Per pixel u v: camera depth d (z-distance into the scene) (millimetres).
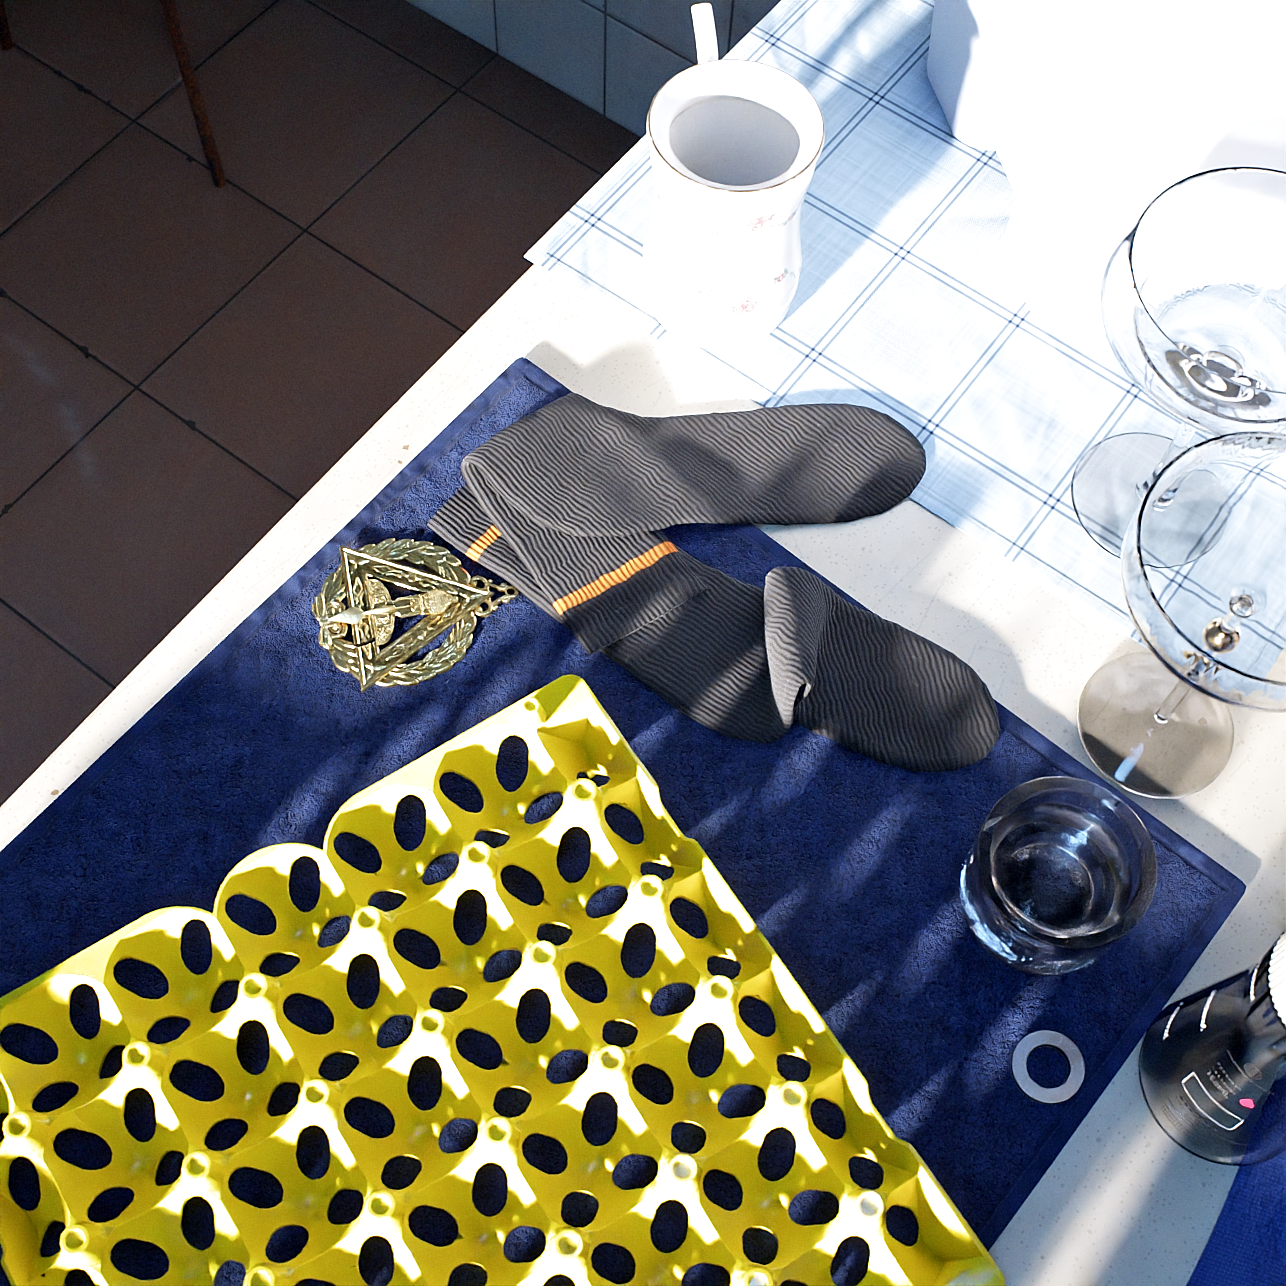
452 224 1821
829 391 839
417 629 769
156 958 681
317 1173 669
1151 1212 674
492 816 729
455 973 701
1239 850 742
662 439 818
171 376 1729
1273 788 755
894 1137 648
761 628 773
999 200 894
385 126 1879
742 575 790
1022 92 799
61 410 1708
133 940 672
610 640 766
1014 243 859
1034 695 772
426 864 711
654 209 800
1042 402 839
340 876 687
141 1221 629
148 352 1741
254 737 748
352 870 696
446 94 1901
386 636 765
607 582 779
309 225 1816
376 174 1849
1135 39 676
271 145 1863
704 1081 678
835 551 801
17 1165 666
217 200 1828
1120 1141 686
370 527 795
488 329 851
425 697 759
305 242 1806
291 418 1710
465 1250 649
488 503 795
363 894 689
